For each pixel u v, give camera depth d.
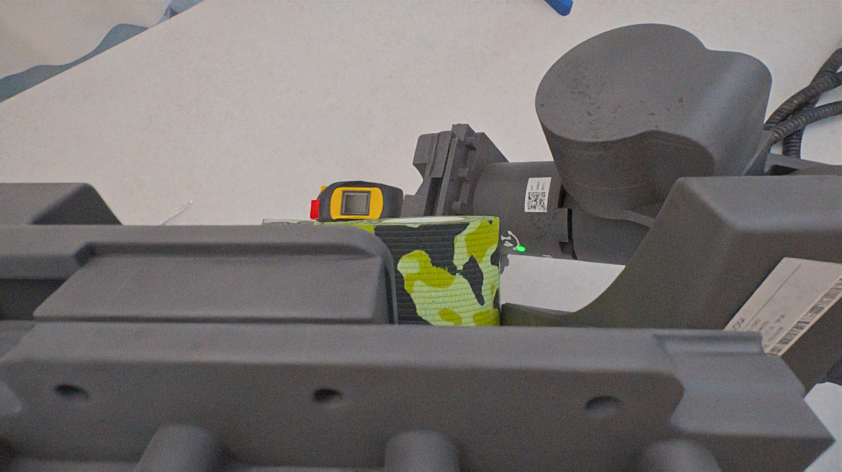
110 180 0.475
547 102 0.167
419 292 0.133
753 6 0.439
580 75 0.166
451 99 0.452
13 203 0.051
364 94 0.466
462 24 0.473
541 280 0.397
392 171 0.440
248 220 0.445
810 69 0.416
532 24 0.463
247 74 0.489
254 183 0.455
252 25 0.505
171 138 0.480
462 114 0.447
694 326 0.050
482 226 0.138
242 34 0.503
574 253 0.236
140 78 0.504
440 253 0.132
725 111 0.134
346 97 0.467
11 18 0.454
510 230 0.238
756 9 0.438
